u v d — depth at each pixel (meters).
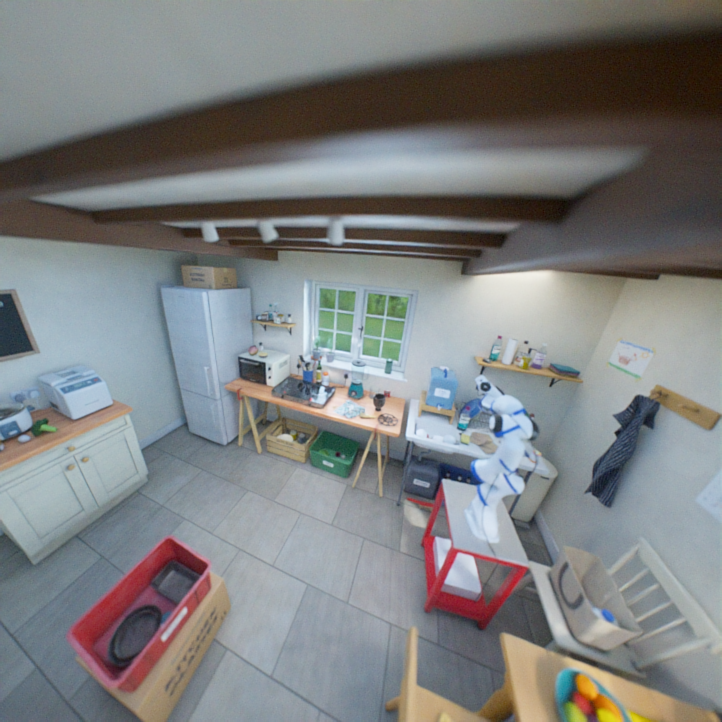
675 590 0.923
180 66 0.236
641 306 1.436
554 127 0.200
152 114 0.321
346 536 1.867
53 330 1.718
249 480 2.302
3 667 1.039
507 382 2.083
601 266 0.476
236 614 1.356
